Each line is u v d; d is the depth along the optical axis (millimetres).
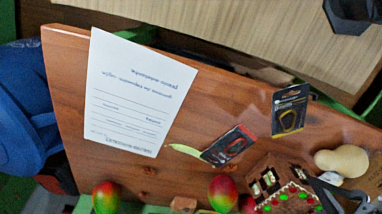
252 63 791
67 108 232
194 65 204
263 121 262
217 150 292
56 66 192
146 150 293
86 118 244
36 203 1353
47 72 195
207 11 304
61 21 817
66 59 187
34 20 790
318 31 327
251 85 222
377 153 350
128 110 238
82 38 174
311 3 293
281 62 371
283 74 831
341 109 560
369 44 340
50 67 192
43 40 171
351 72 389
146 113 242
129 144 282
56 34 169
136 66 198
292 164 293
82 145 282
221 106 240
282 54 359
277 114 252
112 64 195
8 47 450
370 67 379
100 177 347
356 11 255
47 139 508
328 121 270
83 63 192
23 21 780
